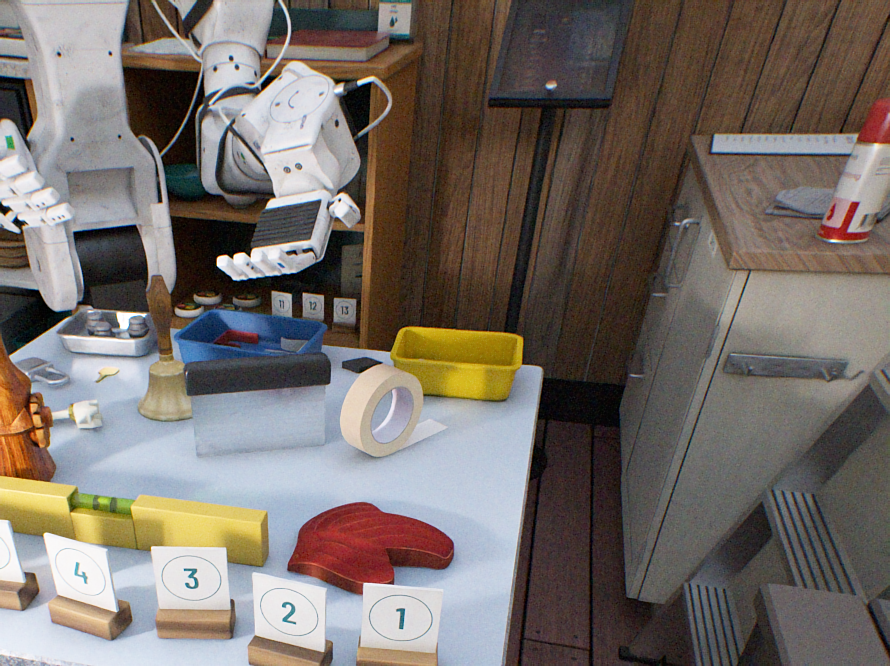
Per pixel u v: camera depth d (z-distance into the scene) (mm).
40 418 810
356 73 1707
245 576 729
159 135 2033
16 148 1280
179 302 2277
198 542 739
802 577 1208
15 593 676
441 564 735
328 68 1715
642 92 2051
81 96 1270
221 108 1079
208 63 1275
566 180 2191
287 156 910
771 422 1435
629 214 2202
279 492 846
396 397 913
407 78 1978
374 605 596
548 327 2418
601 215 2218
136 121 1918
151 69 1953
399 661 611
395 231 2164
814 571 1221
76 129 1292
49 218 893
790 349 1361
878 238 1310
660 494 1565
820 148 1827
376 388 845
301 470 884
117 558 750
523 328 2453
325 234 919
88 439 937
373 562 713
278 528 792
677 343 1694
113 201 1406
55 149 1296
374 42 1785
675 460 1516
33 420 809
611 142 2121
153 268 1472
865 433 1322
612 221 2220
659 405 1760
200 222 2339
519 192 2234
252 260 837
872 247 1275
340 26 2052
